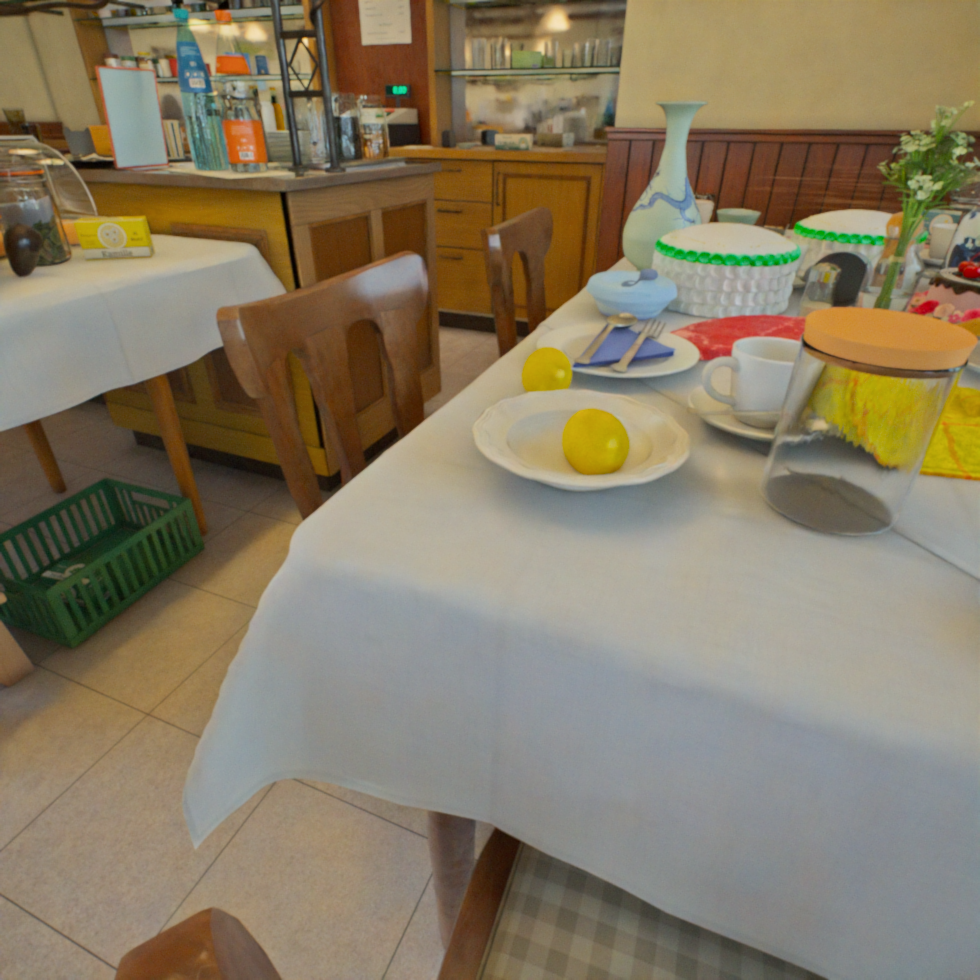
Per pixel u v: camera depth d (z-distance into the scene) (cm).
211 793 48.3
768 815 35.9
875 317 42.8
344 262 167.0
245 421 184.5
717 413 56.6
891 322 41.7
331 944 86.7
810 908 37.9
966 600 38.5
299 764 50.4
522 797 45.1
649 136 240.5
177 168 162.9
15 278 114.7
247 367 71.8
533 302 162.2
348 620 43.3
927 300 91.9
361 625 42.9
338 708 47.0
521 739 42.4
